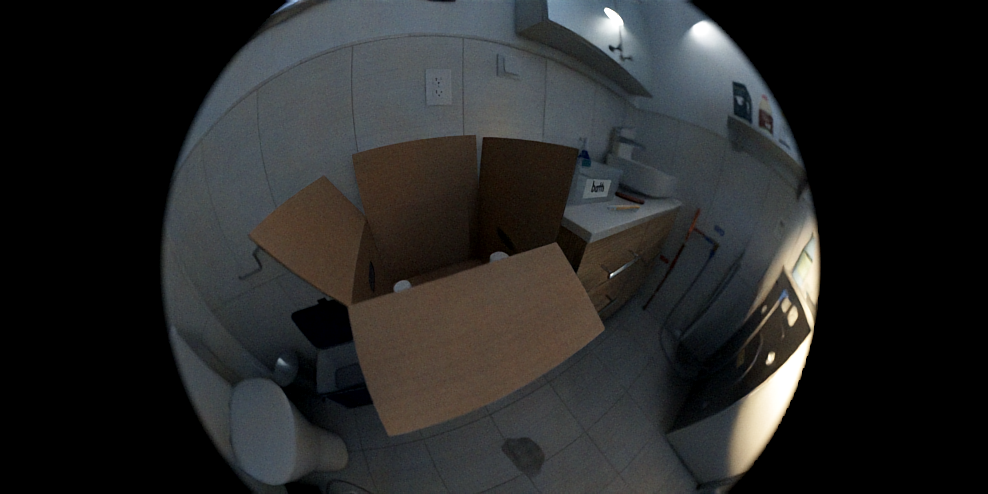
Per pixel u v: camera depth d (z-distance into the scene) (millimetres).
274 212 137
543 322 249
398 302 222
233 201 168
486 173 492
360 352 181
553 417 605
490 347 220
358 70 223
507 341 228
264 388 196
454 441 531
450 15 199
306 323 494
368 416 553
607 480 314
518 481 391
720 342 479
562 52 371
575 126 597
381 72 258
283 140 215
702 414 249
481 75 369
